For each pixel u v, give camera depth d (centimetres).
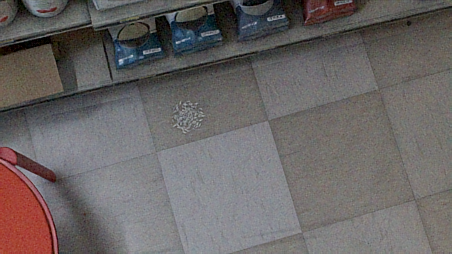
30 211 200.1
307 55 255.0
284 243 245.4
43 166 236.2
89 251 244.9
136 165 249.2
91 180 248.4
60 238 245.5
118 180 248.4
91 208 247.0
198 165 249.2
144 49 235.2
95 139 250.5
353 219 246.7
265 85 253.4
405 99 252.8
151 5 206.2
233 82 253.5
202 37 231.4
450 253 245.1
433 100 252.8
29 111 251.8
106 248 245.0
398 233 246.0
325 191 248.0
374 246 245.4
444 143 250.6
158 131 250.9
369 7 241.9
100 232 245.8
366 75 254.0
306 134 250.9
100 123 251.3
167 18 239.0
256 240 245.6
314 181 248.5
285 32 240.6
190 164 249.3
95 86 237.7
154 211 246.9
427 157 249.8
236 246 245.3
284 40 240.2
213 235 245.8
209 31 231.8
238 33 238.2
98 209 247.0
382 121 251.6
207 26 231.9
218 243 245.4
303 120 251.6
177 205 247.2
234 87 253.3
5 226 199.6
